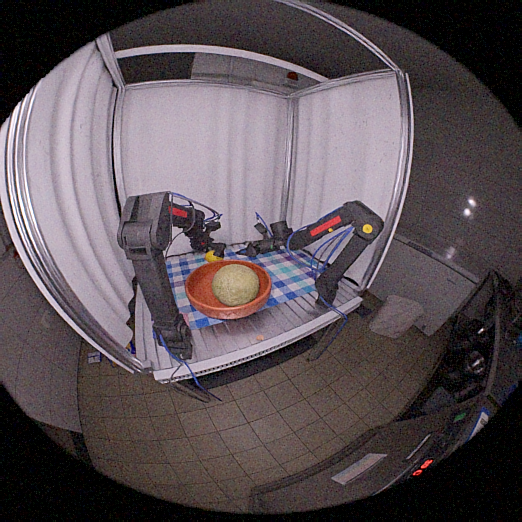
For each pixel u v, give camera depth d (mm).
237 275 499
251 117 675
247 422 646
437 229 1354
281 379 955
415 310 1033
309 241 534
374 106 356
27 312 399
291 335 486
